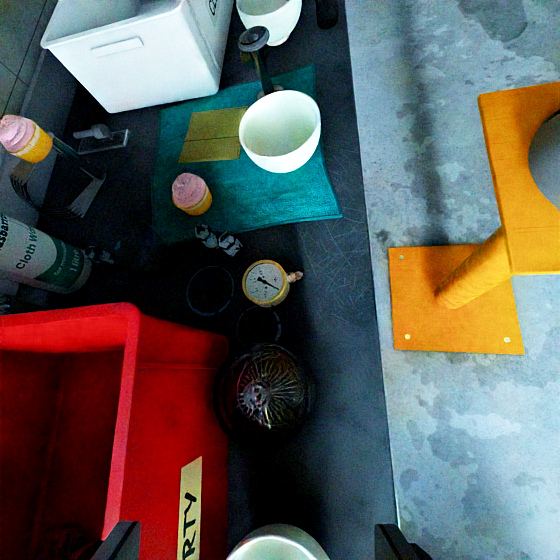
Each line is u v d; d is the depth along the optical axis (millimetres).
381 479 318
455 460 1013
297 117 455
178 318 443
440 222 1277
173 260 478
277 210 455
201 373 320
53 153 636
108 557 83
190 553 261
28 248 412
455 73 1486
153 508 223
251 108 435
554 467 943
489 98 498
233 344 408
